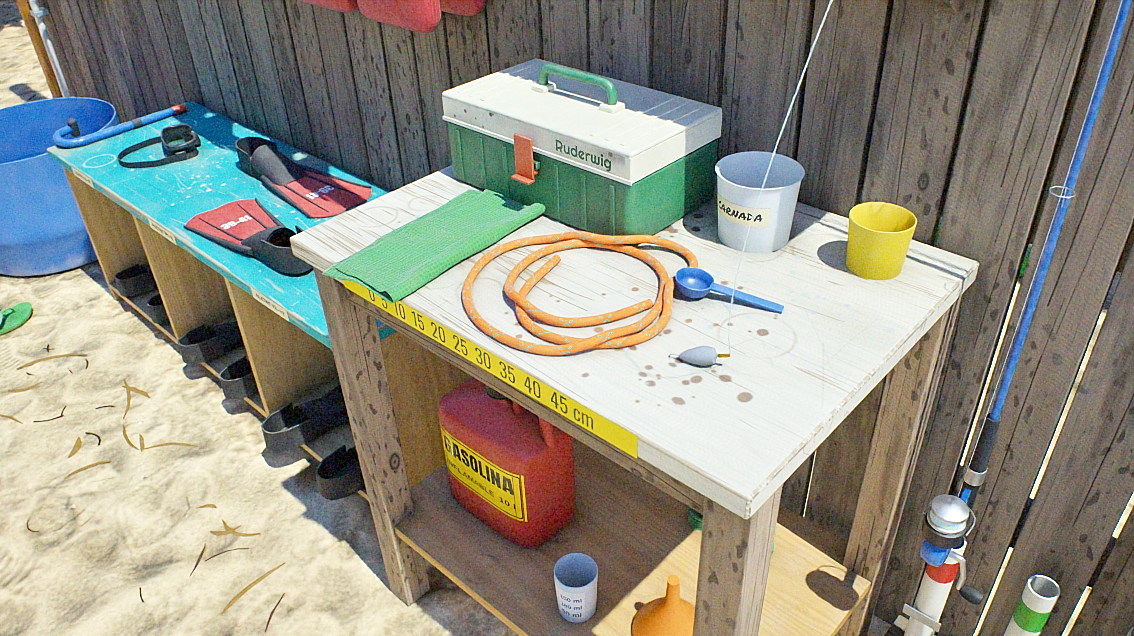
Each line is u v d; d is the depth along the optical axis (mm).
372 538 1787
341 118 2015
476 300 1055
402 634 1597
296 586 1691
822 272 1078
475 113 1229
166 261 2178
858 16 1058
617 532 1490
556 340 968
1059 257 1017
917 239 1139
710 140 1180
